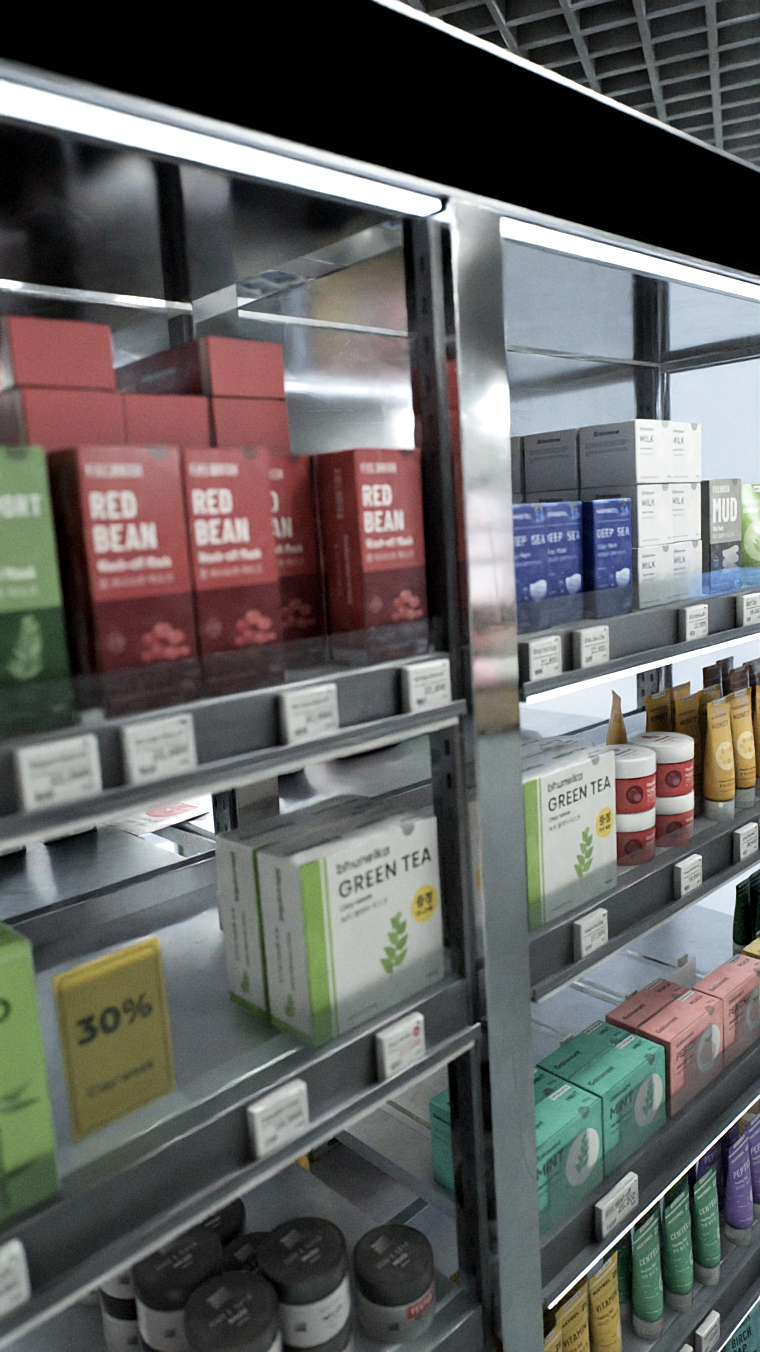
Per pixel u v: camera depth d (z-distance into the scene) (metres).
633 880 0.997
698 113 1.782
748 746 1.195
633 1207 1.021
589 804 0.938
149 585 0.583
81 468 0.547
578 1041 1.105
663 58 1.562
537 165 0.762
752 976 1.231
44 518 0.539
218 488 0.614
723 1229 1.331
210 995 0.807
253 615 0.642
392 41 0.646
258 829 0.779
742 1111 1.186
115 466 0.561
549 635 0.853
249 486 0.631
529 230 0.773
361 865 0.731
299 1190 1.027
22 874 1.131
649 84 1.650
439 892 0.798
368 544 0.706
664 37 1.485
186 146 0.559
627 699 1.764
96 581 0.559
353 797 0.852
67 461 0.554
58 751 0.528
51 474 0.573
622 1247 1.182
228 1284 0.752
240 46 0.565
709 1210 1.225
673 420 1.606
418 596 0.748
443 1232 1.359
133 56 0.519
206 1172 0.637
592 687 1.819
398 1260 0.843
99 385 0.623
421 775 1.457
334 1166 1.513
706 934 1.573
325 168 0.628
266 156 0.593
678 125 1.864
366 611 0.710
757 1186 1.334
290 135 0.595
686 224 0.924
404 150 0.662
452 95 0.690
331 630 0.743
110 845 1.218
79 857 1.179
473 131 0.708
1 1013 0.540
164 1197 0.615
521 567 0.837
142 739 0.564
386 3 0.640
